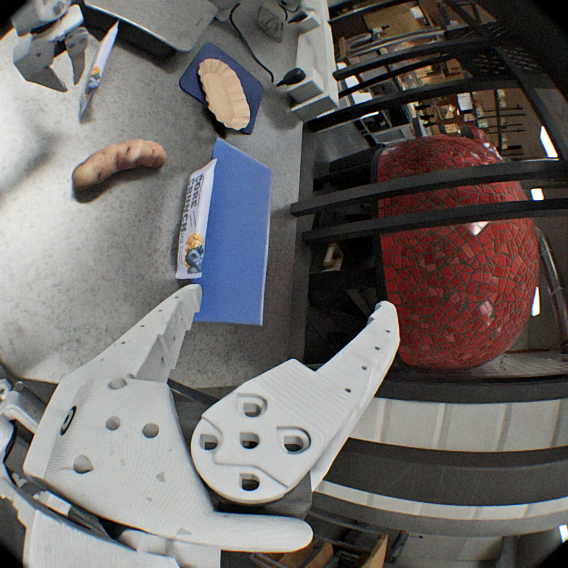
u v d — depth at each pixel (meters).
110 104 0.258
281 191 0.540
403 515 0.305
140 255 0.310
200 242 0.320
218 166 0.410
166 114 0.331
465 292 1.003
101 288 0.268
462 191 0.974
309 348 2.200
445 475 0.088
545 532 0.755
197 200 0.329
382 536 1.054
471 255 0.956
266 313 0.486
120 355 0.070
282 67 0.580
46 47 0.077
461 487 0.081
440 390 0.316
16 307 0.182
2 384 0.124
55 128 0.203
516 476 0.064
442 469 0.091
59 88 0.144
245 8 0.467
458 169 0.348
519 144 3.389
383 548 1.067
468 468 0.083
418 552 2.330
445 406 0.329
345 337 2.313
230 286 0.421
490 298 0.956
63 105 0.203
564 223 2.184
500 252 0.904
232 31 0.433
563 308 1.931
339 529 2.675
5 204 0.167
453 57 0.520
